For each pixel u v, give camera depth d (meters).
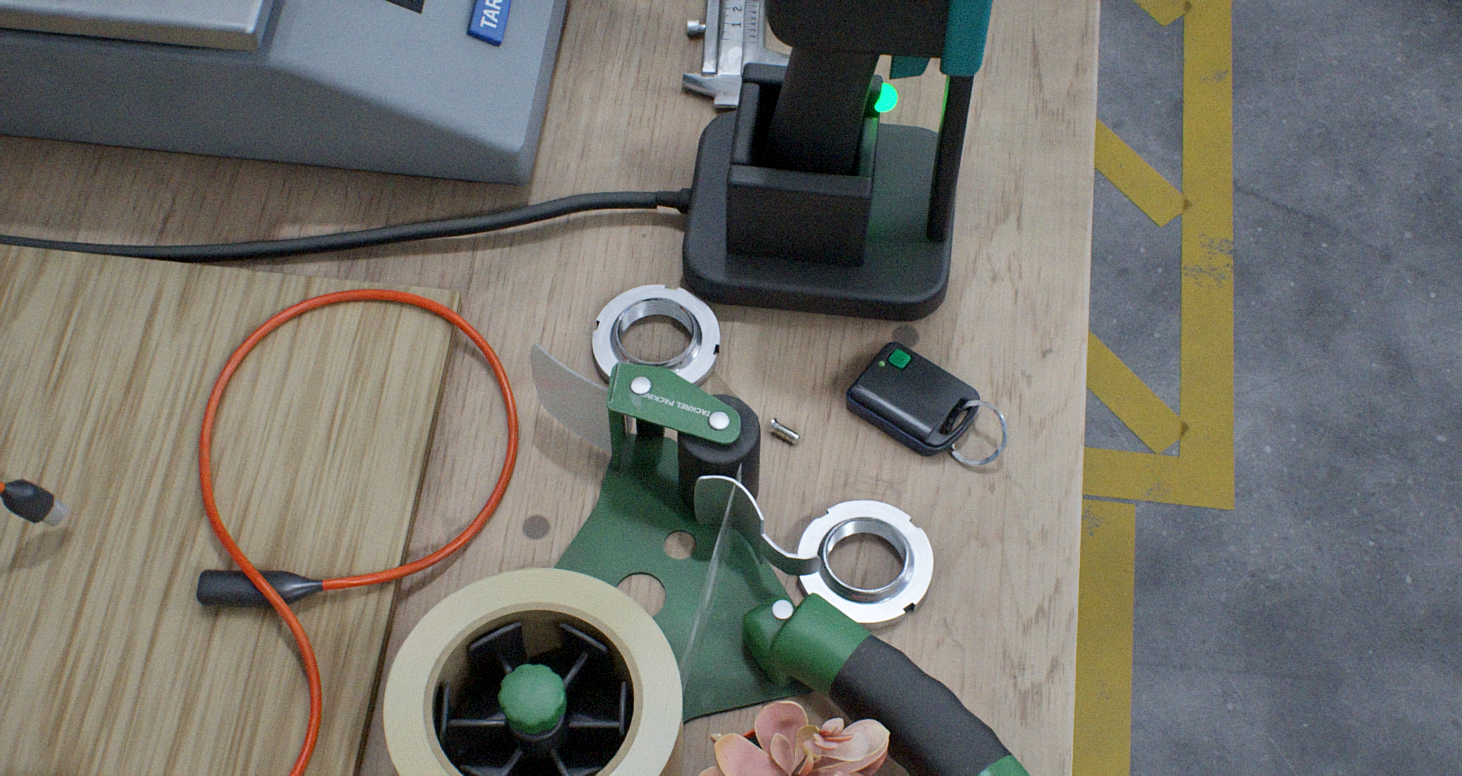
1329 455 1.943
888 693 0.802
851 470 0.900
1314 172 2.112
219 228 0.961
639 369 0.855
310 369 0.908
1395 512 1.914
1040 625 0.864
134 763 0.815
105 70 0.916
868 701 0.803
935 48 0.799
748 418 0.849
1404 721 1.809
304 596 0.844
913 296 0.921
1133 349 2.000
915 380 0.910
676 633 0.858
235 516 0.871
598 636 0.811
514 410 0.908
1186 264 2.051
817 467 0.901
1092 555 1.886
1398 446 1.949
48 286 0.928
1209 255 2.057
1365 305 2.030
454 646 0.800
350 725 0.825
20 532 0.866
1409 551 1.893
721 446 0.842
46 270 0.933
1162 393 1.975
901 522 0.879
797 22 0.795
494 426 0.909
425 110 0.922
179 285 0.930
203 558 0.861
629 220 0.966
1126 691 1.819
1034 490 0.897
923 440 0.896
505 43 0.956
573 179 0.978
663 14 1.030
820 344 0.933
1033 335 0.937
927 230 0.933
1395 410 1.969
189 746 0.819
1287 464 1.938
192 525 0.869
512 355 0.928
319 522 0.870
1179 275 2.045
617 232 0.963
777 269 0.927
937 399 0.905
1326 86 2.169
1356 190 2.101
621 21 1.027
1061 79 1.013
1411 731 1.804
